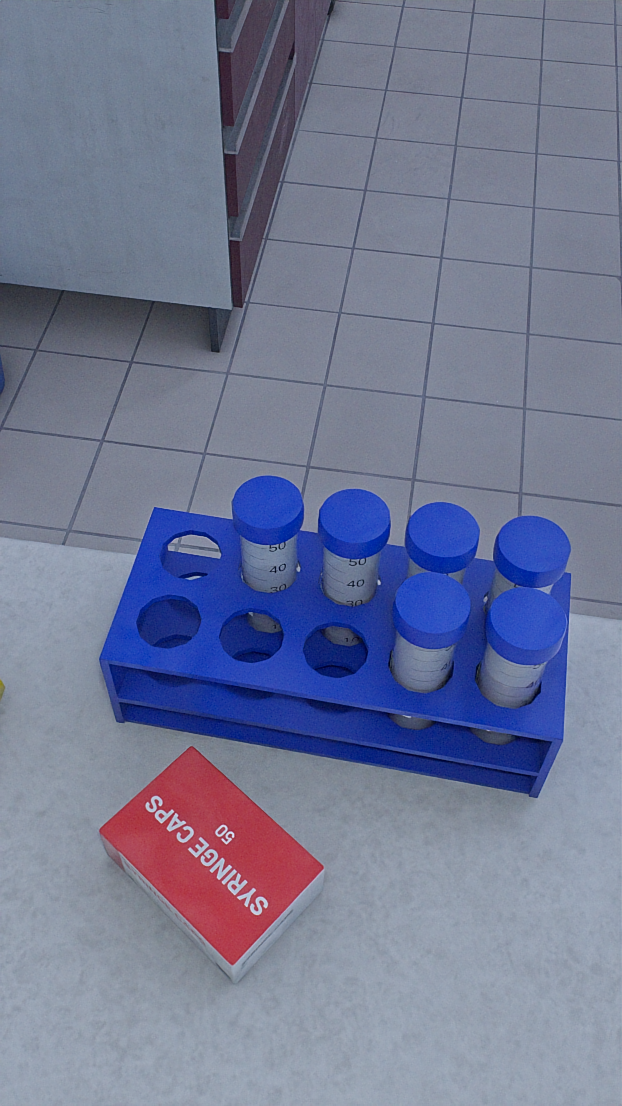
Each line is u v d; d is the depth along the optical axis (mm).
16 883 508
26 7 1559
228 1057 464
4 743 552
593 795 540
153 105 1650
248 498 501
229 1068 461
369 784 541
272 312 2114
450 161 2437
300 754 551
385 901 506
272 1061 463
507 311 2127
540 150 2468
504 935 497
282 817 530
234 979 475
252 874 482
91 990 480
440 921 500
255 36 1739
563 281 2186
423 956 491
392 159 2439
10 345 2044
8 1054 464
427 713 494
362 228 2283
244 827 495
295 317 2107
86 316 2098
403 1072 462
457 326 2100
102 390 1975
